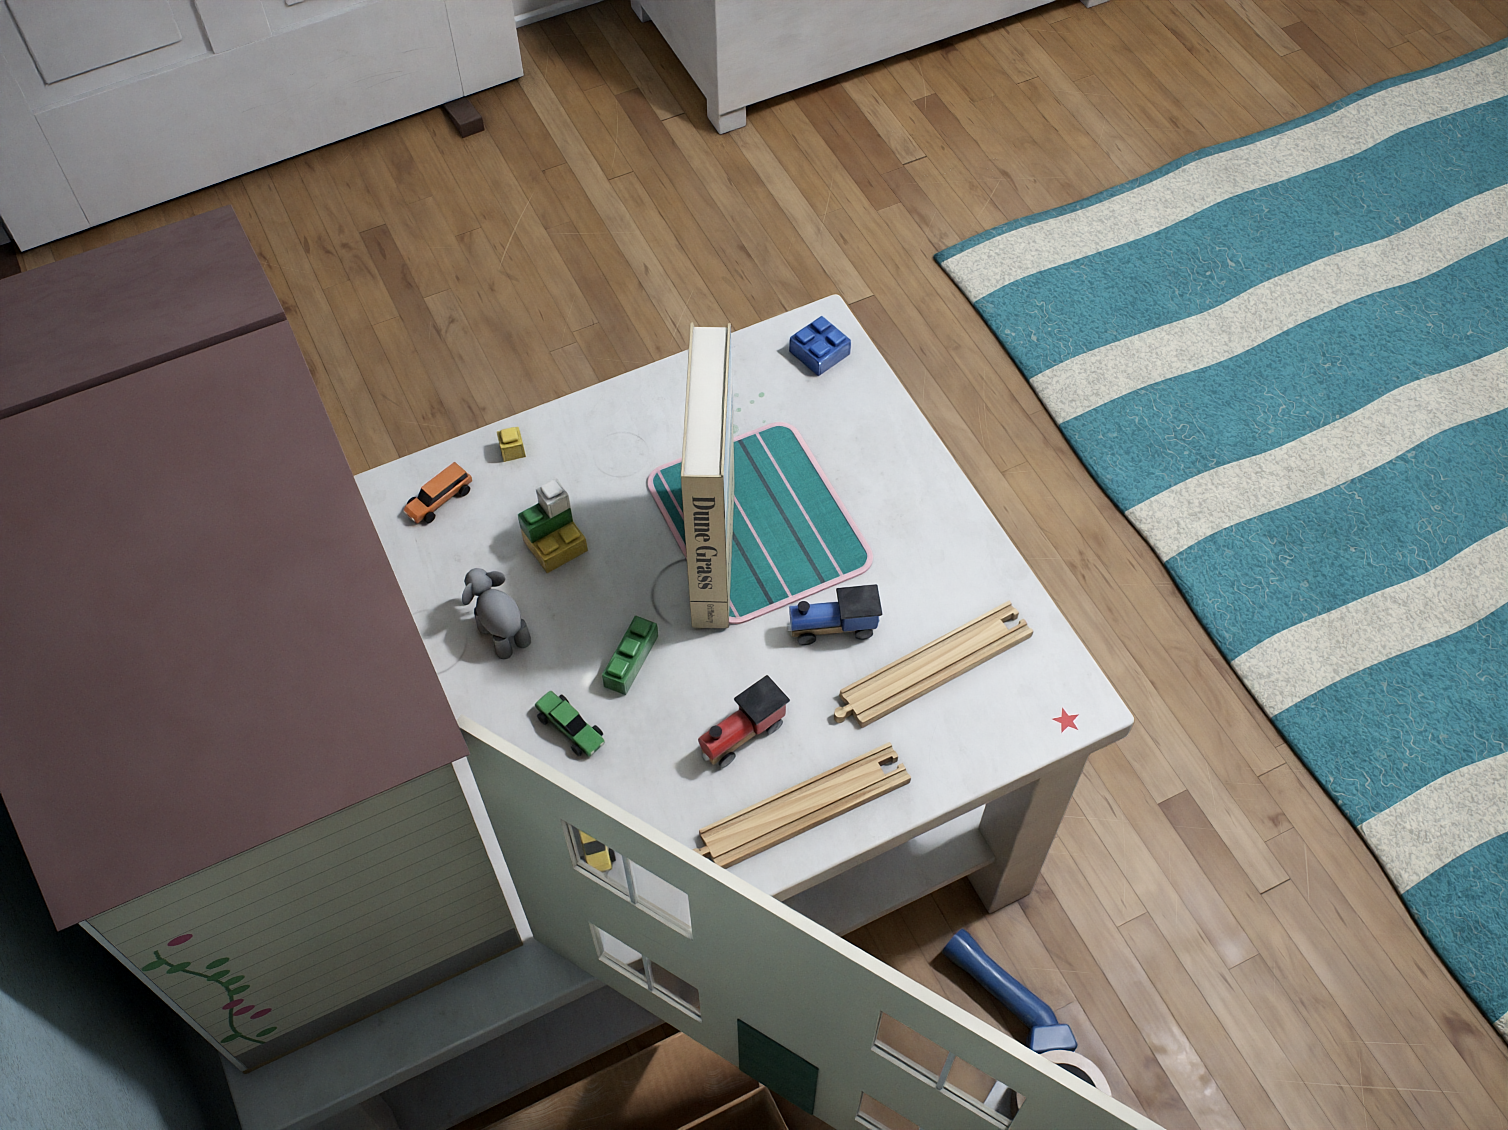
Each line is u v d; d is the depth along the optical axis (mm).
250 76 2366
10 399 955
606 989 1657
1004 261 2393
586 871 1086
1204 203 2458
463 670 1478
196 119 2377
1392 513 2145
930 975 1806
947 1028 899
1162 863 1879
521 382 2280
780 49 2460
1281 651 2024
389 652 970
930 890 1723
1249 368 2283
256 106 2411
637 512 1575
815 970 955
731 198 2481
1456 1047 1760
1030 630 1486
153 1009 1289
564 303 2363
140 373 959
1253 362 2290
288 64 2382
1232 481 2174
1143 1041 1765
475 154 2536
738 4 2349
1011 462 2200
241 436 967
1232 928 1835
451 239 2434
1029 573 1535
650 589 1526
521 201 2478
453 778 1039
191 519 955
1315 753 1946
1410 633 2043
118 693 934
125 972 1248
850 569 1534
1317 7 2727
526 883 1198
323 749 955
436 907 1189
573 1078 1745
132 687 936
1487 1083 1739
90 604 937
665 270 2398
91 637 935
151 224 2453
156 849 928
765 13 2387
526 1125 1301
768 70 2483
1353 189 2478
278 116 2445
